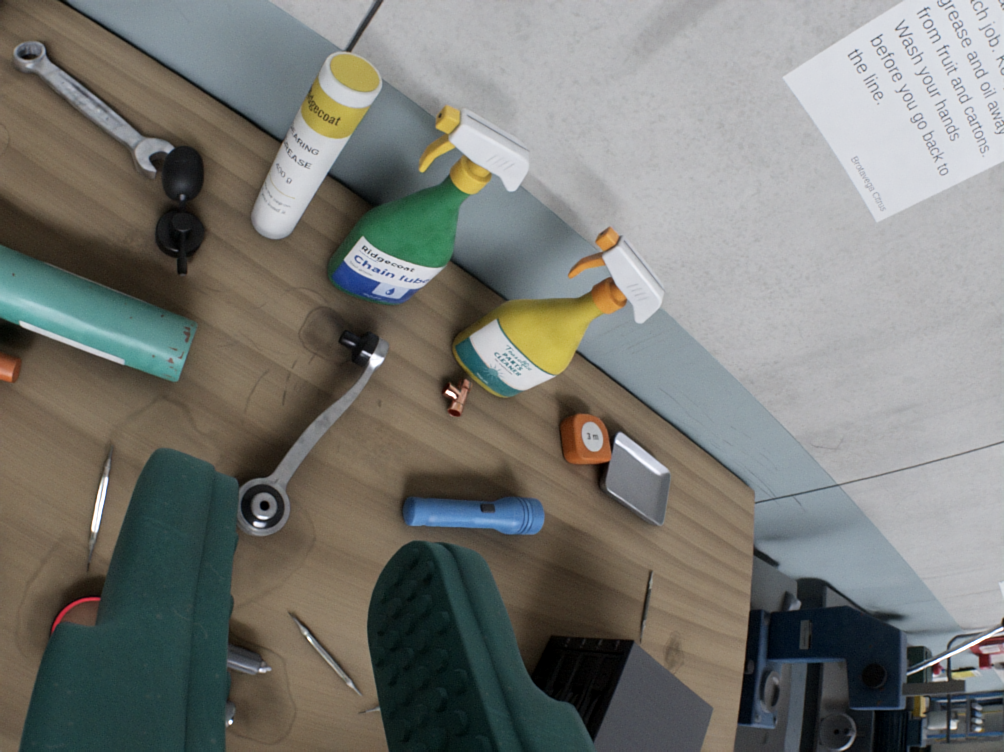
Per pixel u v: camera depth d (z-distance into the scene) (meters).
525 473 0.663
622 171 0.545
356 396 0.527
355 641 0.467
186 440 0.431
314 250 0.575
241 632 0.407
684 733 0.515
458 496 0.592
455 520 0.547
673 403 0.880
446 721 0.052
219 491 0.051
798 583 1.536
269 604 0.431
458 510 0.549
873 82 0.374
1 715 0.259
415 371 0.610
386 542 0.522
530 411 0.702
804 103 0.417
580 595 0.654
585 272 0.686
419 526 0.551
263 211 0.508
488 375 0.636
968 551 1.087
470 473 0.612
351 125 0.413
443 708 0.053
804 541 1.240
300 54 0.502
